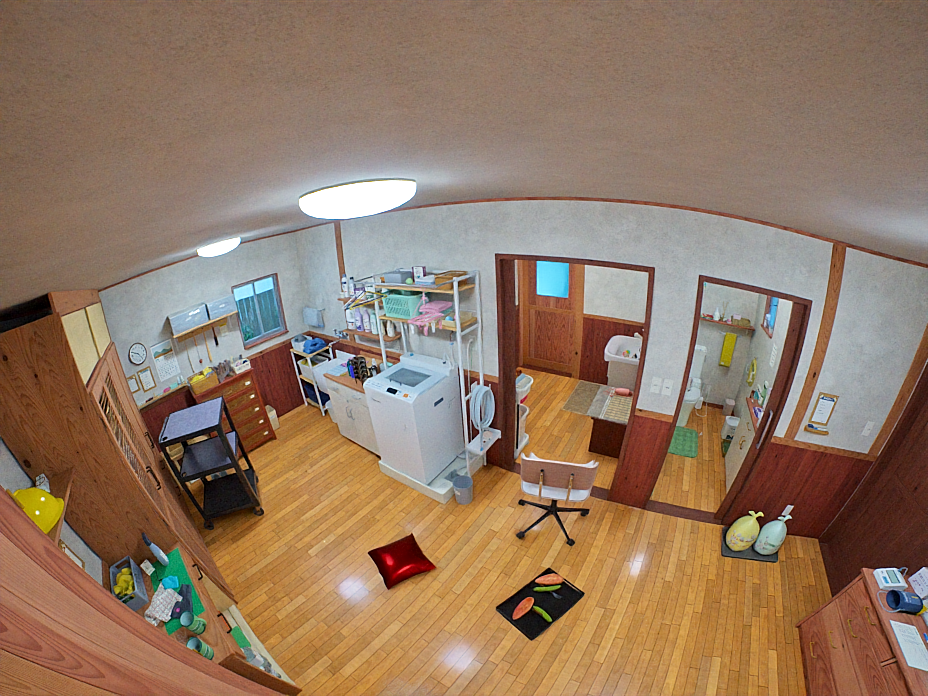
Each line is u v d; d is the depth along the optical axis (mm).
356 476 3057
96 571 621
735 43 85
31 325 497
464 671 1279
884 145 93
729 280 1520
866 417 1006
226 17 66
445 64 187
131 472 980
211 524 2106
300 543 2203
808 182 289
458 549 2255
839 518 1160
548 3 100
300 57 131
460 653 1409
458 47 159
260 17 77
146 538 926
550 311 4710
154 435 2426
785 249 1208
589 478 1896
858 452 1062
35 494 375
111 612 291
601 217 1870
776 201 559
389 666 1290
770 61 85
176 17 51
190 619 739
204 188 379
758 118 169
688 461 2801
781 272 1273
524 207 2130
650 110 249
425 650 1427
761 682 671
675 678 937
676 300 1778
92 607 245
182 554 1103
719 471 2543
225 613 1338
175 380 2684
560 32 131
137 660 257
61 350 636
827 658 503
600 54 153
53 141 67
